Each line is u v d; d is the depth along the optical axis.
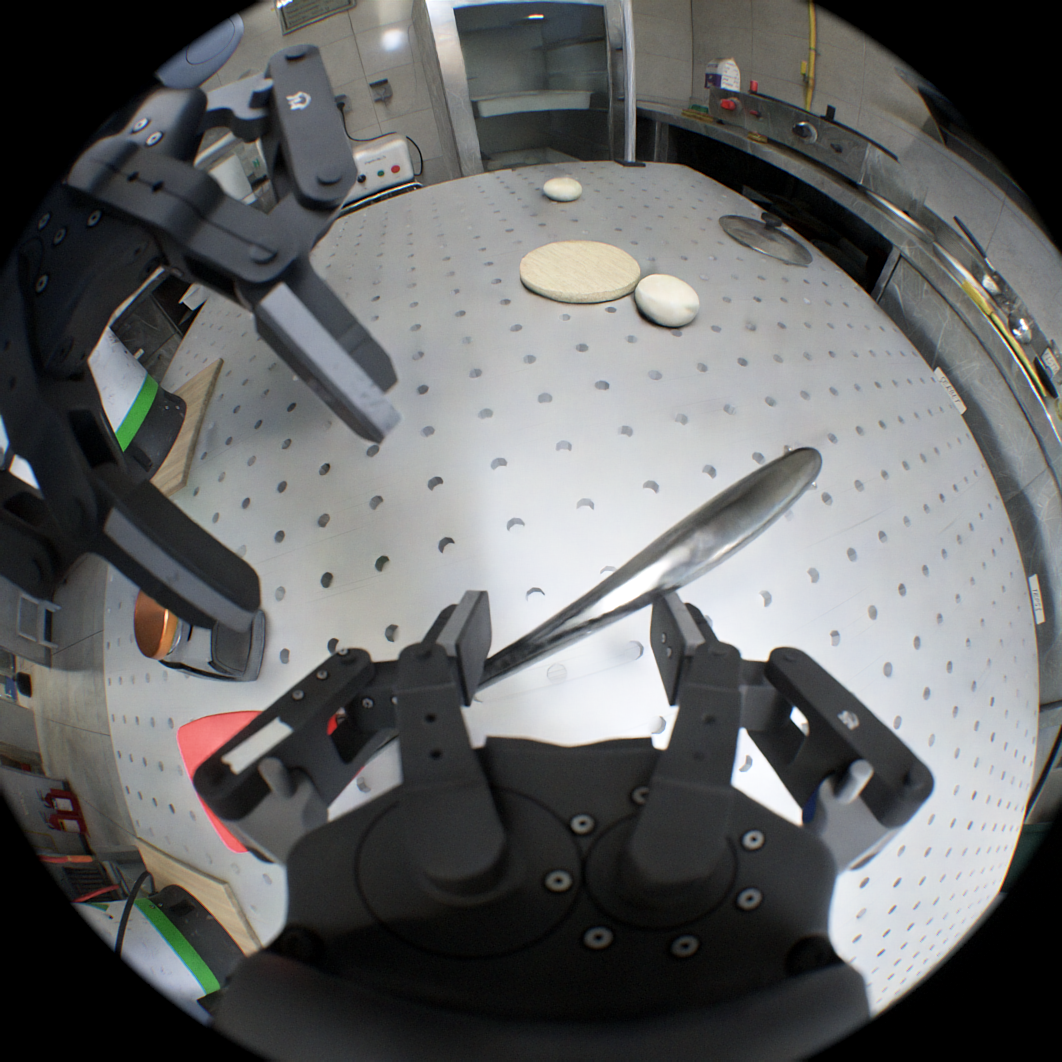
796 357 0.316
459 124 0.615
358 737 0.082
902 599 0.215
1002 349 0.156
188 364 0.448
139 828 0.153
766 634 0.224
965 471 0.248
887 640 0.205
